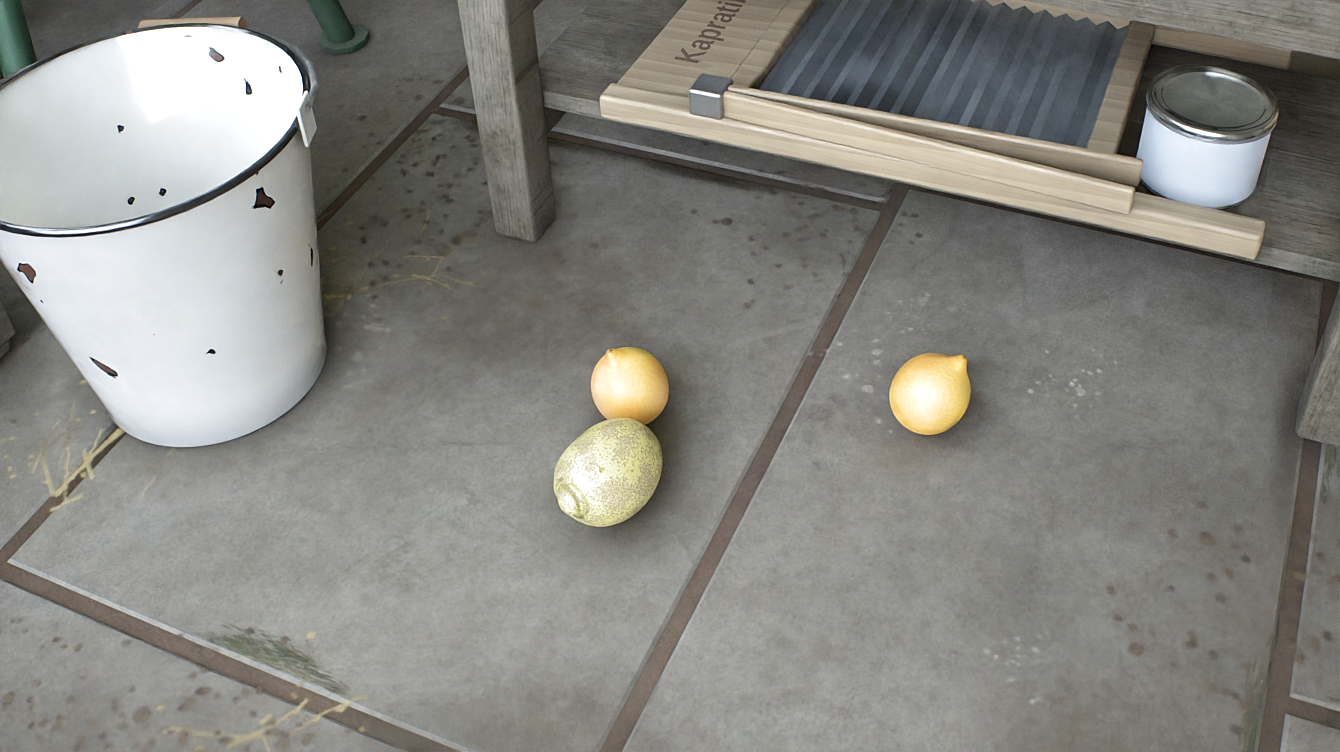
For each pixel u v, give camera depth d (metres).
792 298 1.241
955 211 1.322
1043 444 1.097
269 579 1.032
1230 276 1.235
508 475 1.100
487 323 1.235
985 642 0.962
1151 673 0.936
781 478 1.083
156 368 1.054
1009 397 1.137
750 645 0.970
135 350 1.035
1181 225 1.039
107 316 1.003
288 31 1.642
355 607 1.010
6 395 1.195
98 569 1.046
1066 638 0.961
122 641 0.995
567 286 1.267
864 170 1.132
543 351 1.204
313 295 1.138
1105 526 1.033
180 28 1.134
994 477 1.074
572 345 1.208
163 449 1.138
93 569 1.046
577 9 1.641
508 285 1.272
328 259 1.313
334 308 1.260
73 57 1.119
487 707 0.943
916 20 1.295
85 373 1.095
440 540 1.054
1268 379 1.137
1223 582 0.988
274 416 1.151
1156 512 1.040
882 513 1.053
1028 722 0.914
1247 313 1.198
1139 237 1.287
